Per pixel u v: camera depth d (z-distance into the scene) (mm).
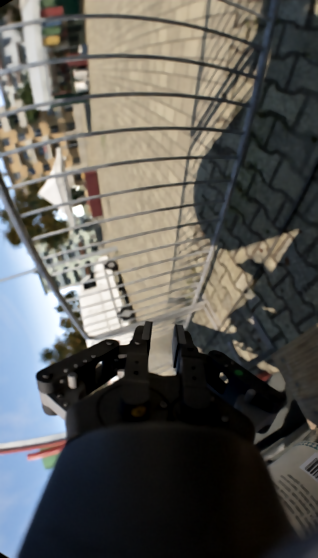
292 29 353
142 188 737
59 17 215
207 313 1859
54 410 79
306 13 269
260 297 1129
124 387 78
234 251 1254
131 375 91
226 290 1471
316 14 247
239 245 1192
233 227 1195
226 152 1021
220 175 1145
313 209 663
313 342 256
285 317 964
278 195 806
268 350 1079
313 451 112
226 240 1302
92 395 80
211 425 72
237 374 108
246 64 620
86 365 100
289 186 733
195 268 1875
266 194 870
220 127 978
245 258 1168
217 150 1084
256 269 1100
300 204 714
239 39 372
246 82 679
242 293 1260
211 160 1173
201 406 73
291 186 724
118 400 80
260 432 88
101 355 110
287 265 876
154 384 95
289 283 892
